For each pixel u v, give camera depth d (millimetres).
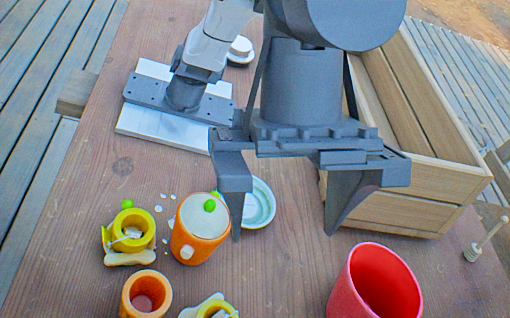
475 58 3624
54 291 550
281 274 676
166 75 910
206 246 601
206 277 631
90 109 789
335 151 293
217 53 711
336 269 717
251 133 315
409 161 301
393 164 298
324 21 248
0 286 1216
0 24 1986
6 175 1463
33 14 2120
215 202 617
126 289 542
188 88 810
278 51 319
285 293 655
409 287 638
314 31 253
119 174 709
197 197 631
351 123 323
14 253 1292
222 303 572
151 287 569
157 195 705
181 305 590
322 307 659
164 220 676
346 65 345
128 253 600
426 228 802
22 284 543
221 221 616
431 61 3284
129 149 753
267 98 324
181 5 1161
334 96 321
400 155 314
